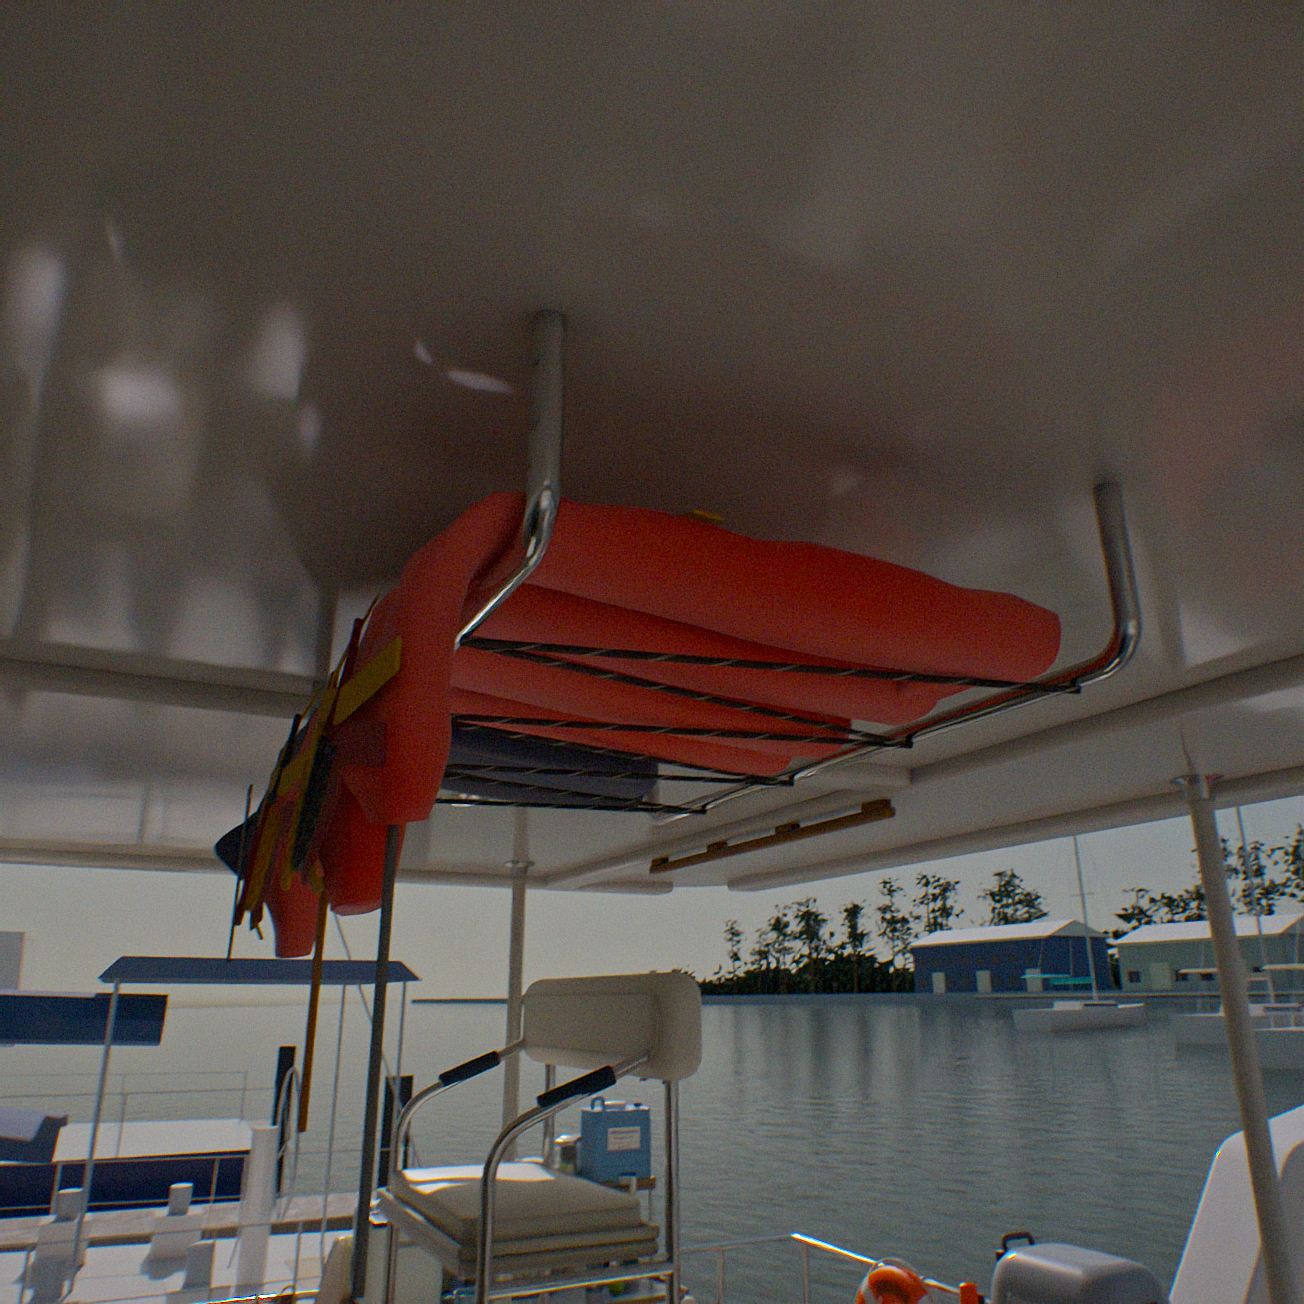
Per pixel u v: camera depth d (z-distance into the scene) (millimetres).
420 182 471
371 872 553
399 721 494
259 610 986
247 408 650
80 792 1841
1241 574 909
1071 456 711
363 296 547
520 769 999
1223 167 463
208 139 447
